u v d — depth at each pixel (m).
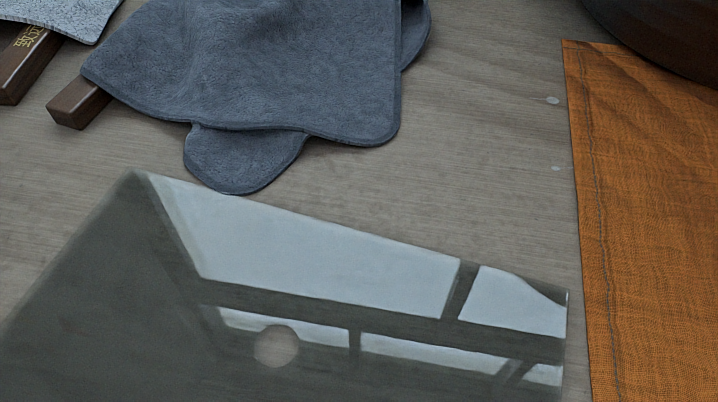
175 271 0.219
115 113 0.279
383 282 0.217
